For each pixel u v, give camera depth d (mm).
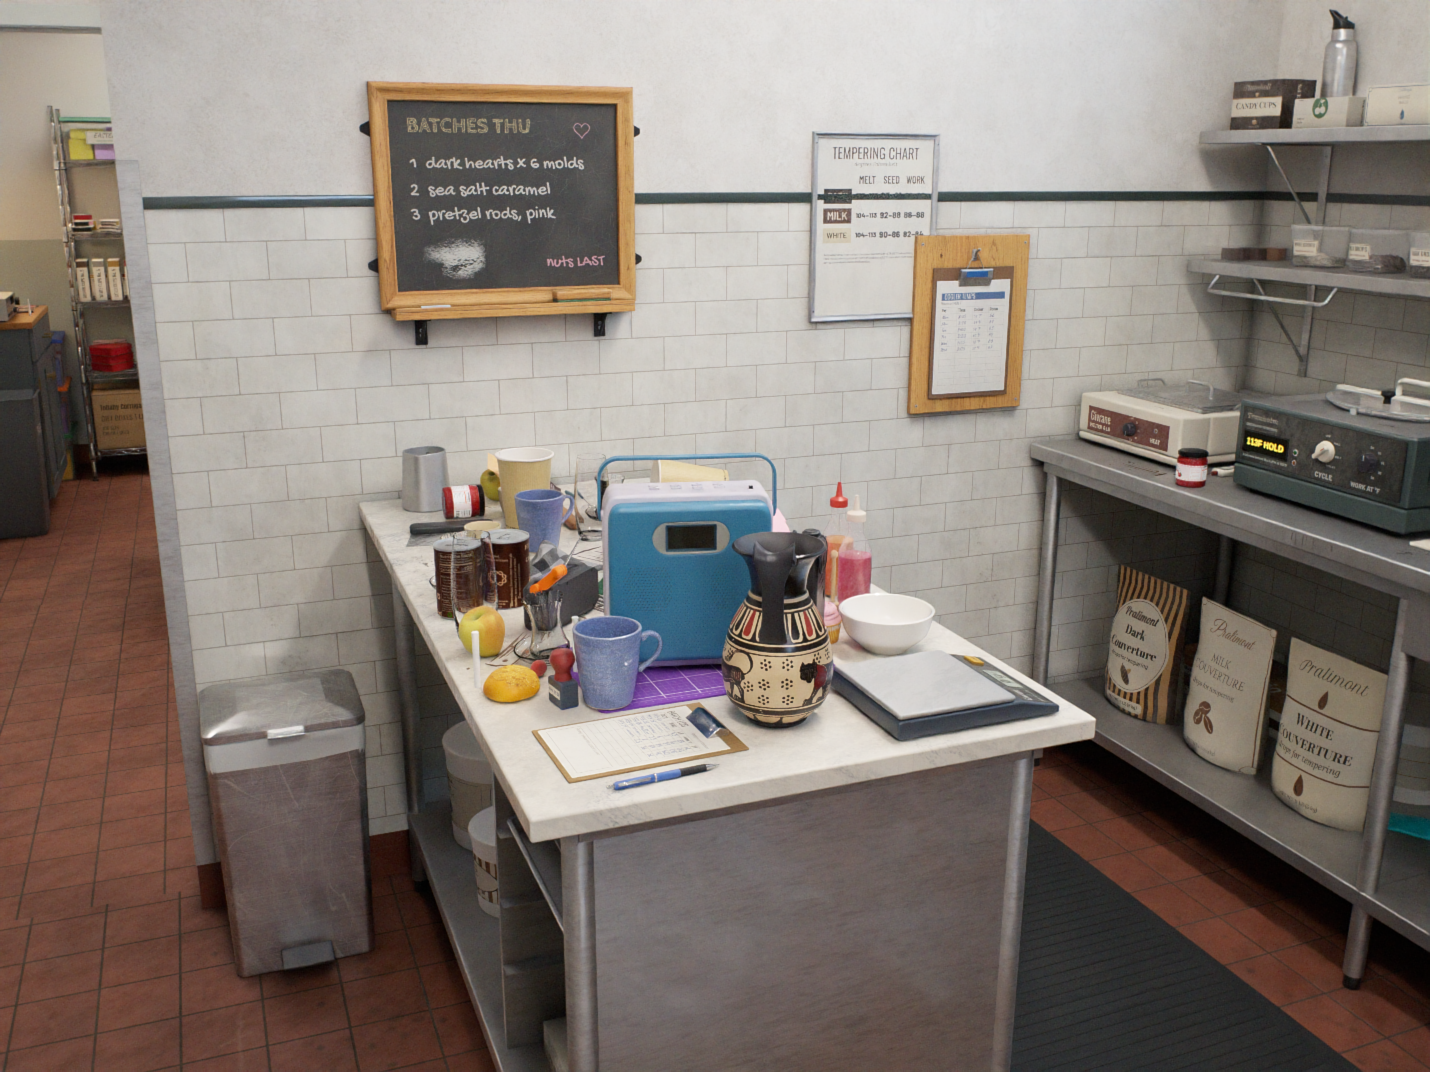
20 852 3117
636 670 1706
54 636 4557
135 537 5778
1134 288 3391
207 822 2835
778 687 1606
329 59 2547
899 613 1981
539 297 2800
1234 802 2915
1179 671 3284
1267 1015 2519
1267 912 2881
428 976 2649
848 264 3066
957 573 3409
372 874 3012
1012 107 3127
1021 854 1762
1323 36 3241
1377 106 2876
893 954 1734
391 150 2626
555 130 2736
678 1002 1624
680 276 2926
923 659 1792
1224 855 3122
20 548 5607
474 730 1697
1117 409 3240
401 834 3013
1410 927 2445
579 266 2828
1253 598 3656
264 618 2773
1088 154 3238
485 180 2709
